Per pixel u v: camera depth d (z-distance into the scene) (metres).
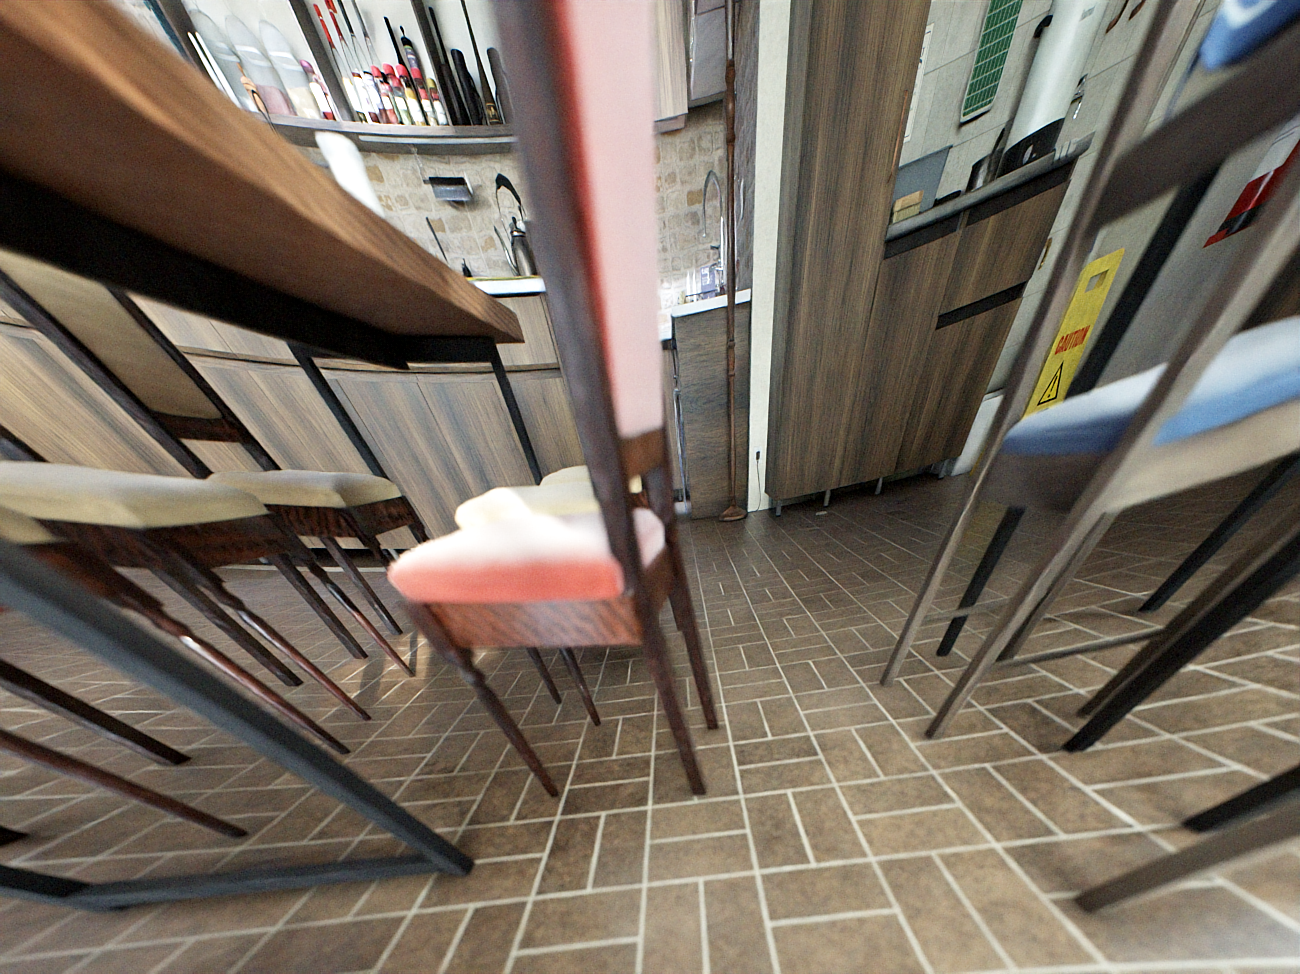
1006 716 0.942
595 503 0.893
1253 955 0.527
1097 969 0.524
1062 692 0.979
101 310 1.223
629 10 0.405
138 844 0.904
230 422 1.386
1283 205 0.459
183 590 1.249
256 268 0.864
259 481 1.259
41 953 0.726
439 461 2.445
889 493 3.045
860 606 1.585
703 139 3.301
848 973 0.546
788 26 2.278
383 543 2.733
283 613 2.123
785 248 2.408
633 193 0.431
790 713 1.073
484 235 3.484
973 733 0.912
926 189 2.407
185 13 3.141
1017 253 2.419
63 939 0.742
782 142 2.407
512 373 2.244
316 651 1.733
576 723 1.158
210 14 3.149
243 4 3.122
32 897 0.719
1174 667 0.675
